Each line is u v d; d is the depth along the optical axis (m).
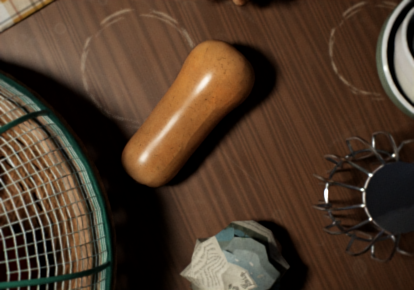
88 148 0.581
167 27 0.584
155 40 0.584
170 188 0.581
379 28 0.587
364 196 0.470
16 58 0.582
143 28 0.584
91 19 0.584
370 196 0.465
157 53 0.584
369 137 0.584
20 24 0.583
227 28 0.585
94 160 0.581
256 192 0.582
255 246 0.527
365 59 0.586
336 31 0.586
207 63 0.527
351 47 0.586
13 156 0.563
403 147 0.585
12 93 0.481
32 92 0.513
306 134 0.584
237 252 0.523
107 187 0.580
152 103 0.583
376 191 0.466
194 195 0.581
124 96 0.582
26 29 0.583
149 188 0.581
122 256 0.579
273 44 0.585
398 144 0.585
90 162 0.512
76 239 0.533
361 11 0.587
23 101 0.481
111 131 0.581
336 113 0.585
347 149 0.584
